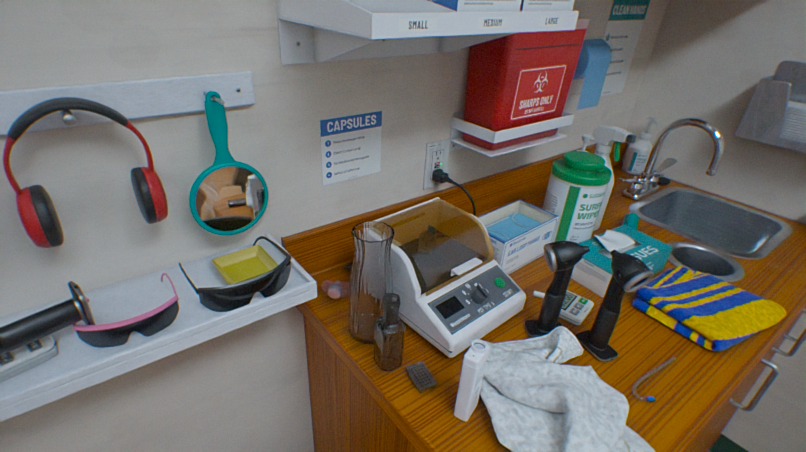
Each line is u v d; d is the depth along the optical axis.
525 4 0.637
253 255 0.774
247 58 0.676
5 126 0.531
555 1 0.672
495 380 0.646
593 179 0.940
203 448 0.981
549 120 1.001
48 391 0.524
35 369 0.549
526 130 0.965
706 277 0.918
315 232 0.880
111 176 0.634
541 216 1.025
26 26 0.513
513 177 1.213
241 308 0.645
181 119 0.657
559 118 1.021
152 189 0.597
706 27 1.277
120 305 0.658
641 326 0.824
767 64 1.192
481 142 0.966
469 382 0.592
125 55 0.582
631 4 1.224
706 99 1.326
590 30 1.165
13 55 0.517
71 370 0.535
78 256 0.654
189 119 0.664
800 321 1.293
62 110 0.525
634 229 1.025
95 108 0.531
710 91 1.312
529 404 0.617
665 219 1.421
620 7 1.199
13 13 0.502
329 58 0.698
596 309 0.862
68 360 0.563
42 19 0.519
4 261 0.601
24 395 0.509
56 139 0.577
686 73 1.348
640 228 1.158
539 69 0.920
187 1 0.597
